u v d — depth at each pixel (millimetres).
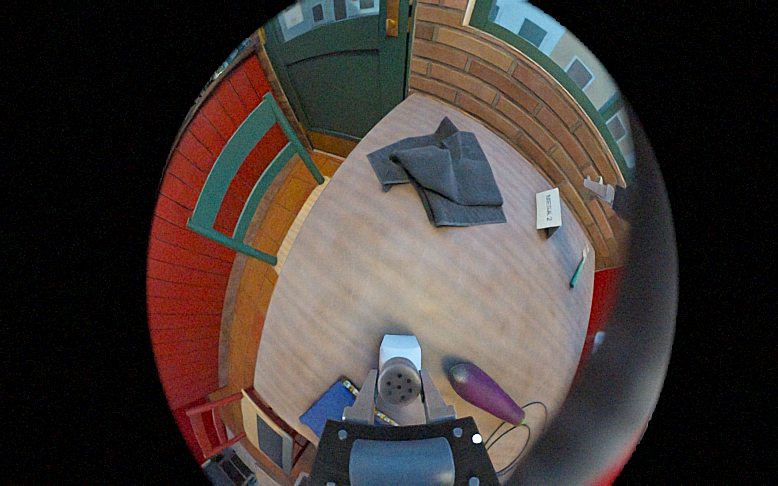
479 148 265
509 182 265
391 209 235
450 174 223
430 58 247
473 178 249
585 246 279
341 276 219
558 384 237
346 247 224
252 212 305
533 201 269
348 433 69
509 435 216
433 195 227
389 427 78
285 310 205
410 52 240
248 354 798
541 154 352
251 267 873
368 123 645
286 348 199
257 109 135
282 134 679
